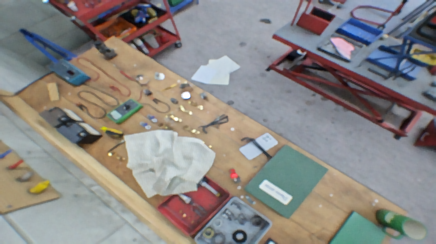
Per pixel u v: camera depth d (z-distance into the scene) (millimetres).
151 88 759
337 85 1487
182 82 771
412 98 1115
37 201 356
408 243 1277
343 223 572
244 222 572
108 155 651
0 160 393
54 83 741
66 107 721
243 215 579
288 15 2130
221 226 567
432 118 1644
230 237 556
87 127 650
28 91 747
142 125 692
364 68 1198
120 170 632
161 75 779
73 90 751
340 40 1266
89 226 387
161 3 1862
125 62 808
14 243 276
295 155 637
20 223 308
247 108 1665
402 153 1520
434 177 1448
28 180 389
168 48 1924
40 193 377
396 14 2105
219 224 569
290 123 1613
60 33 1701
